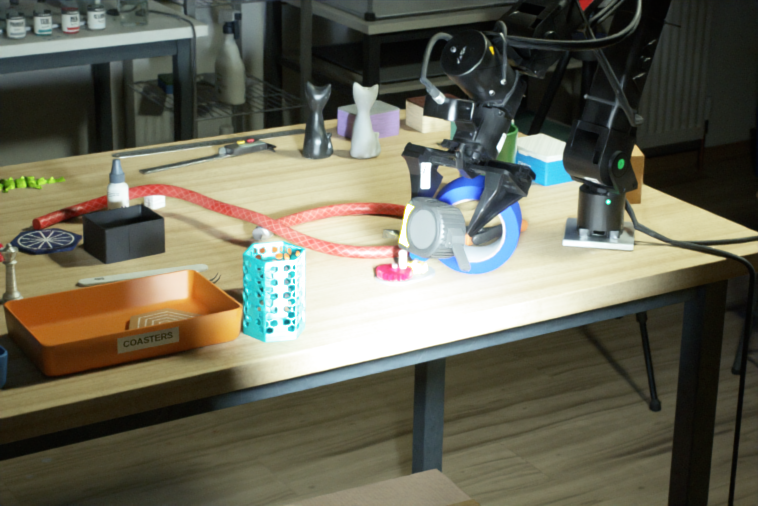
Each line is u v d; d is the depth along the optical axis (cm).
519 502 337.4
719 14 544.9
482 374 395.8
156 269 205.4
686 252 214.6
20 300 184.8
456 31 423.1
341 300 196.8
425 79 184.5
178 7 443.9
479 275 205.4
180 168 244.5
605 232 216.2
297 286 187.8
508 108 195.1
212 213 225.7
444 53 193.2
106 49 375.4
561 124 486.1
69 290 187.5
